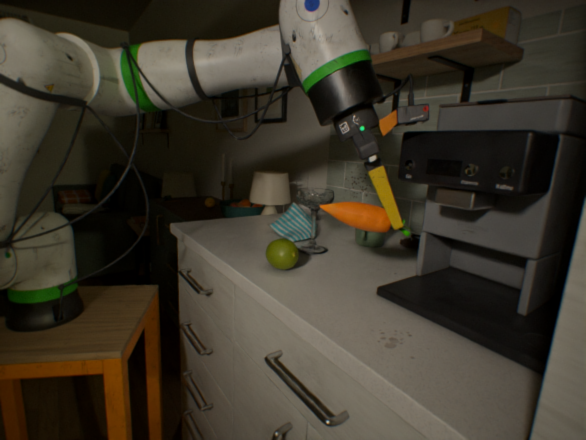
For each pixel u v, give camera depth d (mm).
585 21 662
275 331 581
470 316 477
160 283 2019
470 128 525
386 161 1084
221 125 2079
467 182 447
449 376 370
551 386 234
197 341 944
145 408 1442
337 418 431
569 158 462
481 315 481
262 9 1617
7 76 459
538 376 377
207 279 837
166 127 3107
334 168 1287
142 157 4039
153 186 2759
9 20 451
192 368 1005
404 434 368
